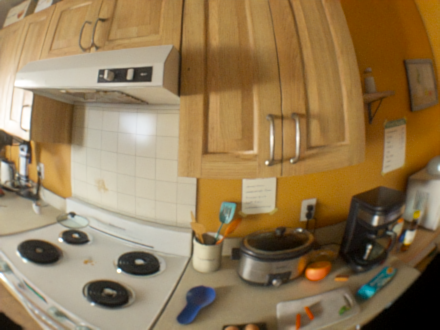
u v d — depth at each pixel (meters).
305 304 0.190
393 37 0.744
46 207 0.821
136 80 0.499
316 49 0.544
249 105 0.551
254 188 0.743
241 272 0.437
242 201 0.735
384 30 0.773
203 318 0.230
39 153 1.039
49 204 0.880
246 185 0.755
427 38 0.637
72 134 1.007
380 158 0.605
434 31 0.547
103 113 0.999
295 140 0.486
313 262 0.408
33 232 0.496
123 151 0.914
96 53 0.629
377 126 0.662
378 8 0.815
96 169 0.914
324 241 0.541
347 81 0.490
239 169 0.499
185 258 0.620
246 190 0.748
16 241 0.353
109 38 0.734
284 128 0.504
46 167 0.996
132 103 0.906
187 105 0.584
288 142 0.489
